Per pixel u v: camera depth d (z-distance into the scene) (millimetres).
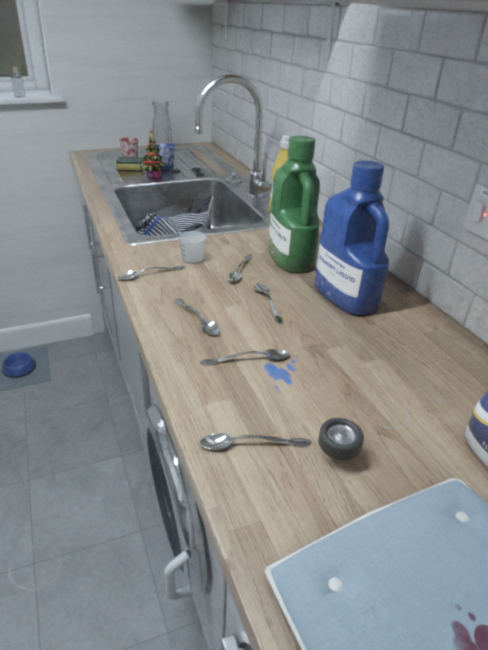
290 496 607
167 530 1246
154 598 1357
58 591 1358
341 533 537
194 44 1882
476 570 490
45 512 1571
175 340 875
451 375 822
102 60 1791
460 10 810
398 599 463
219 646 1050
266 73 1521
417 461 661
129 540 1503
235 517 579
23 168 1889
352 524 552
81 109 1855
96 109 1876
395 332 925
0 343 2242
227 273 1097
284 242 1081
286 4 1330
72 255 2164
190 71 1932
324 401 756
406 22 931
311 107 1315
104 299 2171
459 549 510
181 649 1247
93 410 1974
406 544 515
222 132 1978
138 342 893
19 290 2155
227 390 769
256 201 1495
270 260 1161
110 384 2111
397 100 998
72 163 1828
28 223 2013
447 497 573
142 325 911
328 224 951
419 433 706
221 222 1710
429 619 448
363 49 1066
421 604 460
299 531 566
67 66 1757
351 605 461
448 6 662
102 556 1454
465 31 809
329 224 948
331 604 462
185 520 934
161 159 1654
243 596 500
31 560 1431
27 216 1996
